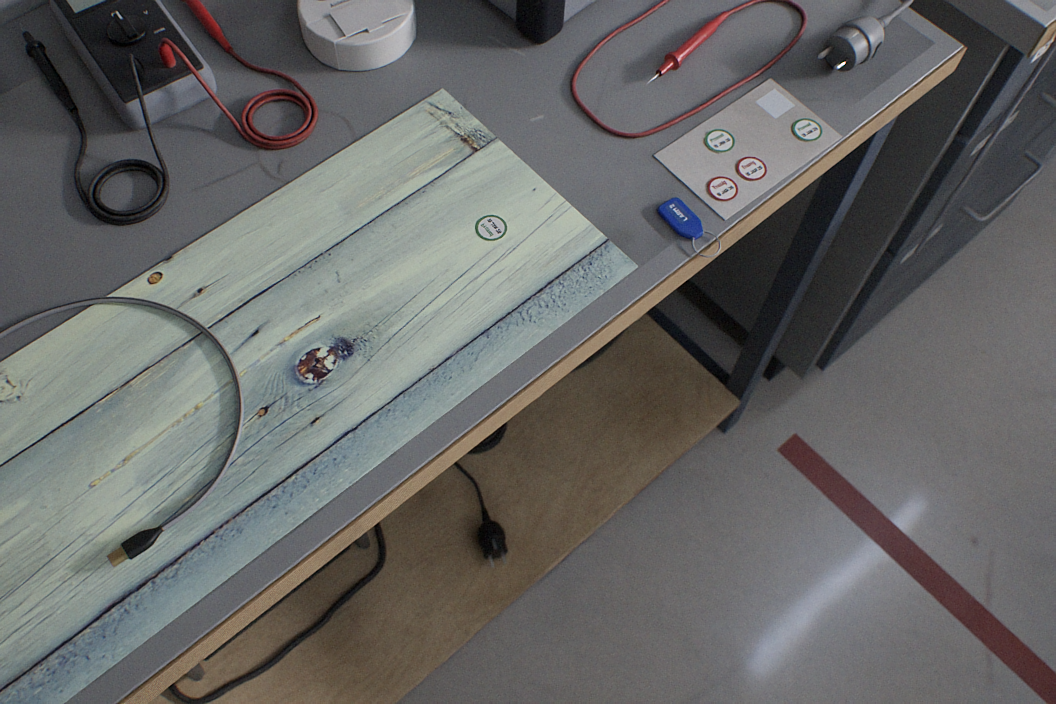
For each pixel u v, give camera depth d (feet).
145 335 2.572
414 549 4.880
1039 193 6.624
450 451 2.464
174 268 2.672
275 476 2.397
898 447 5.712
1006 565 5.394
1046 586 5.344
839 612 5.248
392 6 2.998
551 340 2.605
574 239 2.752
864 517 5.502
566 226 2.772
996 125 3.990
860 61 3.032
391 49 3.006
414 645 4.659
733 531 5.445
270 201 2.786
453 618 4.724
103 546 2.304
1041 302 6.211
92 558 2.290
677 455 5.156
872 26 3.015
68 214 2.756
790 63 3.101
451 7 3.179
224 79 3.008
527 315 2.631
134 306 2.613
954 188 4.339
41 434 2.433
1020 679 5.107
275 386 2.512
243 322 2.598
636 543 5.398
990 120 3.834
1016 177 5.441
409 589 4.785
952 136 3.821
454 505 4.993
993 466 5.671
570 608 5.220
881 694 5.053
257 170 2.846
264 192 2.809
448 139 2.910
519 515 4.977
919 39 3.165
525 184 2.839
